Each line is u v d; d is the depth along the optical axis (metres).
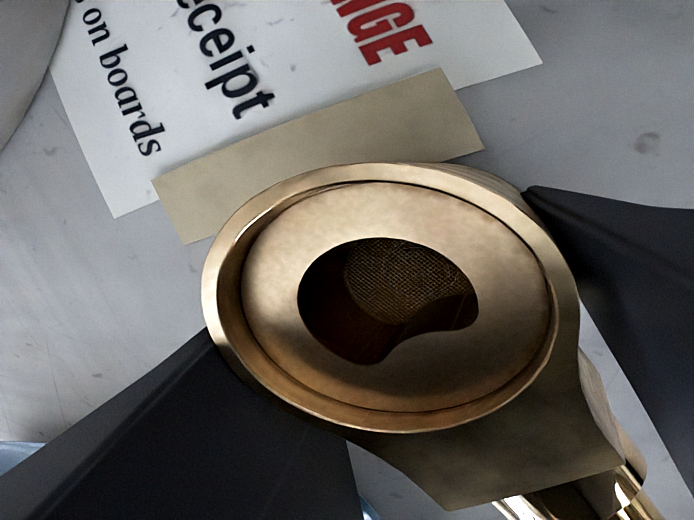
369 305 0.071
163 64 0.088
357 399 0.053
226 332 0.051
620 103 0.068
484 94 0.074
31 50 0.084
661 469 0.082
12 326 0.127
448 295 0.067
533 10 0.067
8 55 0.078
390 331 0.063
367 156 0.080
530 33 0.069
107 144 0.097
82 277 0.111
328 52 0.078
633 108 0.068
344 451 0.063
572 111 0.071
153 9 0.085
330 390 0.054
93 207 0.104
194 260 0.099
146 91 0.090
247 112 0.086
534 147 0.074
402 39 0.073
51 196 0.107
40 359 0.127
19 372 0.133
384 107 0.077
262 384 0.051
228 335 0.051
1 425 0.149
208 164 0.090
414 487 0.101
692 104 0.064
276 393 0.051
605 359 0.080
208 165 0.090
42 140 0.104
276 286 0.052
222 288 0.050
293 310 0.052
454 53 0.072
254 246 0.051
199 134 0.090
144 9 0.085
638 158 0.070
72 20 0.091
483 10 0.069
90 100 0.095
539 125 0.073
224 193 0.090
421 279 0.064
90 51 0.092
